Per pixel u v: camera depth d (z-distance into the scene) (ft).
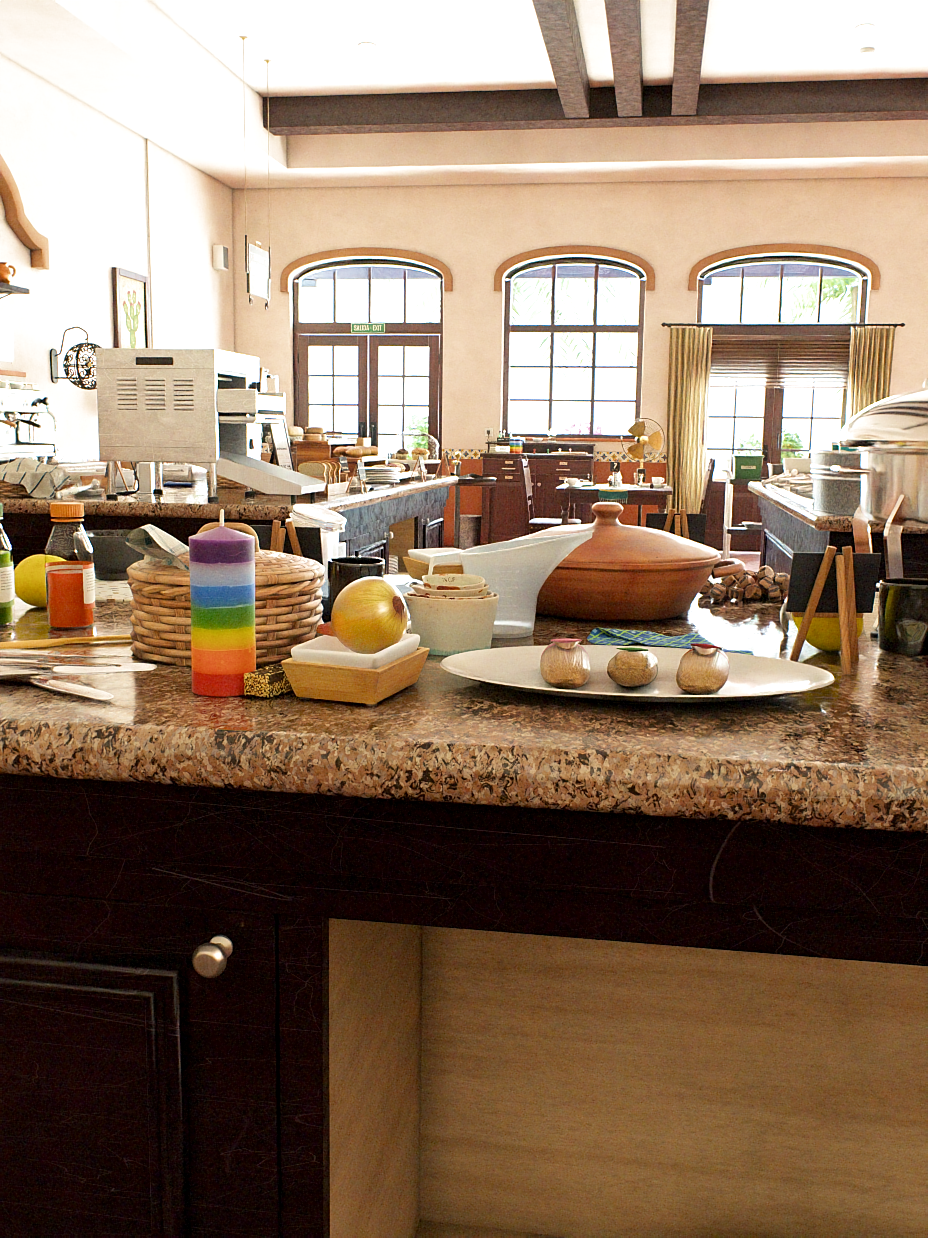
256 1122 3.506
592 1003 4.885
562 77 28.713
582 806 2.981
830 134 33.469
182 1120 3.502
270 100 33.597
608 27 25.142
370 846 3.232
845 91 31.200
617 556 4.878
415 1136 4.983
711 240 37.043
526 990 4.922
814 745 3.082
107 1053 3.551
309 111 33.472
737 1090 4.842
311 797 3.237
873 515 4.958
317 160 35.843
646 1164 4.955
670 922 3.174
